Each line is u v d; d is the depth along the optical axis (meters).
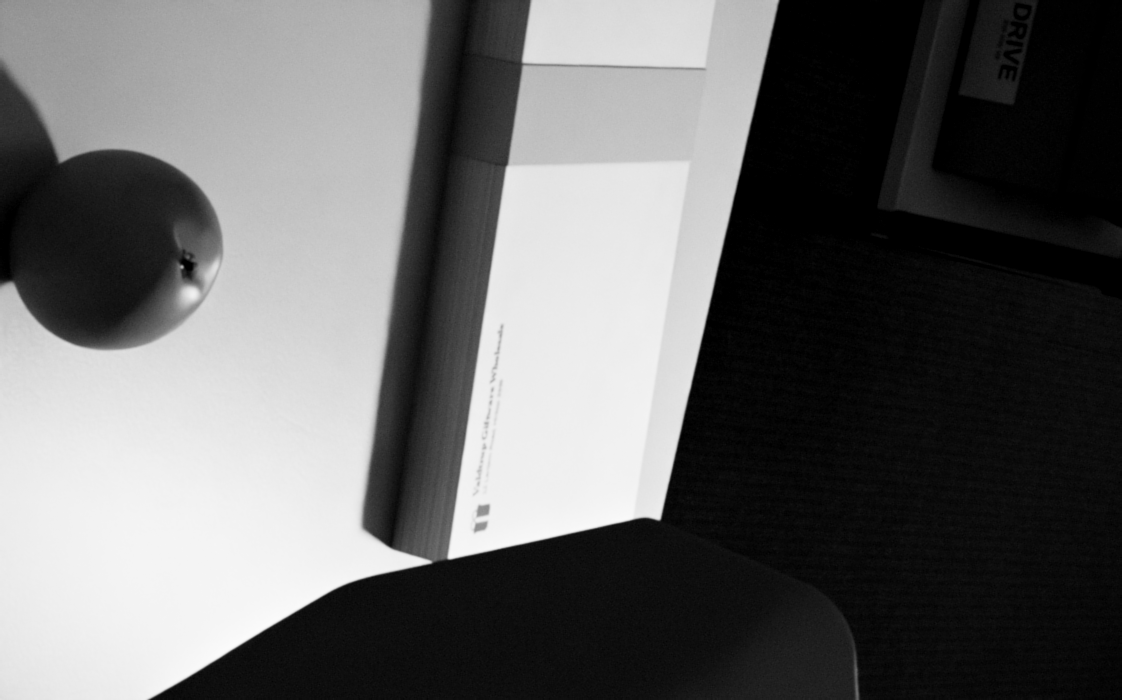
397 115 0.912
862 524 3.056
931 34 2.249
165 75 0.819
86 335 0.763
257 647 0.169
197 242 0.765
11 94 0.770
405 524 0.956
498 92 0.928
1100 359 3.498
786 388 2.851
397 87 0.909
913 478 3.135
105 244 0.752
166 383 0.847
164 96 0.820
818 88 2.774
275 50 0.856
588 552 0.188
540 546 0.189
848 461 2.997
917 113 2.250
